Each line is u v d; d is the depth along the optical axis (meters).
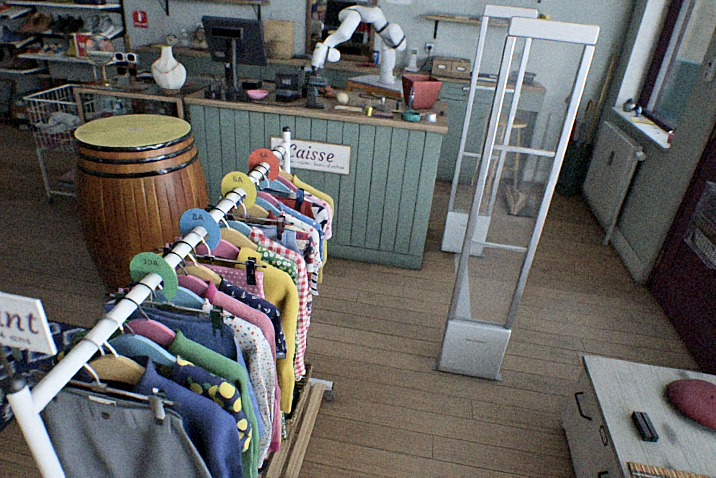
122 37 4.477
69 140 3.049
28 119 4.682
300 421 1.896
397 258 2.938
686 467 1.352
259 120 2.666
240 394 0.834
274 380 0.993
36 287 2.518
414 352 2.300
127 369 0.728
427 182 2.671
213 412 0.736
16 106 4.648
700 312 2.378
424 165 2.627
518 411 2.018
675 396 1.553
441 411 1.992
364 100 2.888
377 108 2.718
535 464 1.792
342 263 2.961
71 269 2.689
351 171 2.719
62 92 4.672
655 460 1.369
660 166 2.928
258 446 0.937
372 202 2.790
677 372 1.710
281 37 3.979
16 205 3.320
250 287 1.044
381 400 2.022
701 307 2.390
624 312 2.710
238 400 0.799
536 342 2.426
